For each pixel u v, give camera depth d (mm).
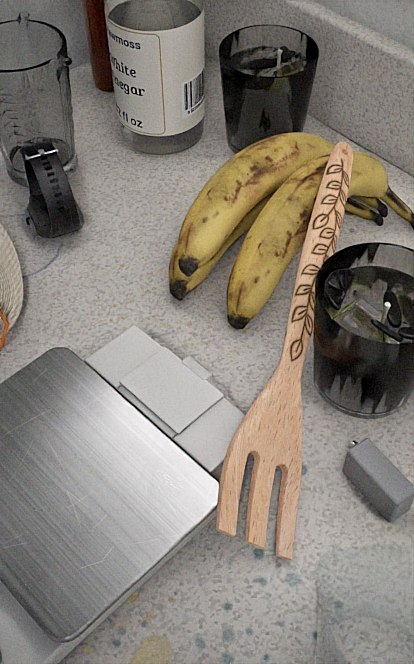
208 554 436
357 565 431
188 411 467
